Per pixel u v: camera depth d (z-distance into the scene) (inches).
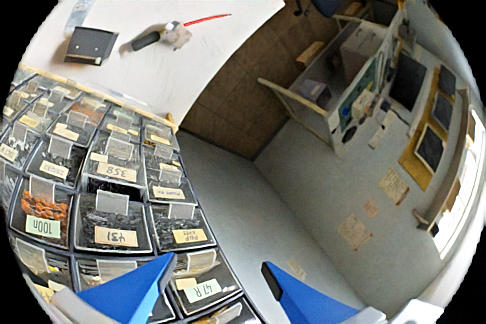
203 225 6.22
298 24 36.87
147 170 6.05
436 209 17.34
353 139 46.42
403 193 31.40
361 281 31.94
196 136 48.42
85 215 2.63
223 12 9.07
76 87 4.72
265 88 52.08
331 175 50.76
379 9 24.83
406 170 31.73
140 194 5.07
